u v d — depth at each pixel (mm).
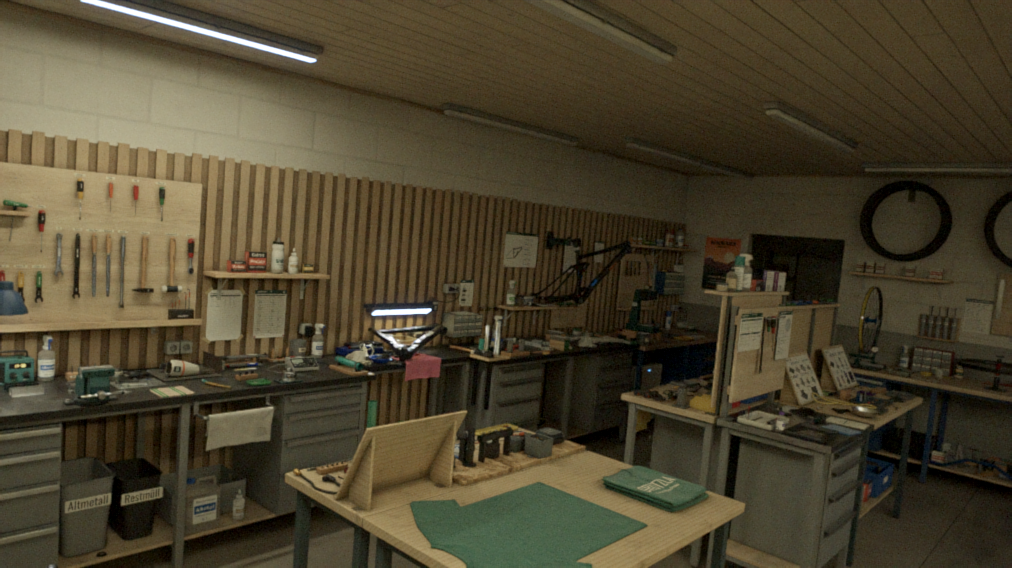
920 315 6408
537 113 4975
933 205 6357
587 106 4553
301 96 4322
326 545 3840
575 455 3078
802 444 3507
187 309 3792
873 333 6699
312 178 4387
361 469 2310
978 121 3945
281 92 4221
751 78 3452
